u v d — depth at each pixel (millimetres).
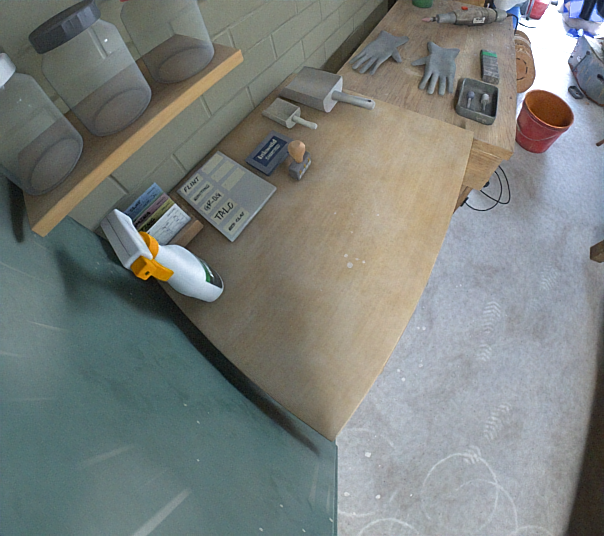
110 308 218
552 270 755
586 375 398
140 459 71
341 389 221
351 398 210
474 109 564
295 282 342
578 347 485
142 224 383
